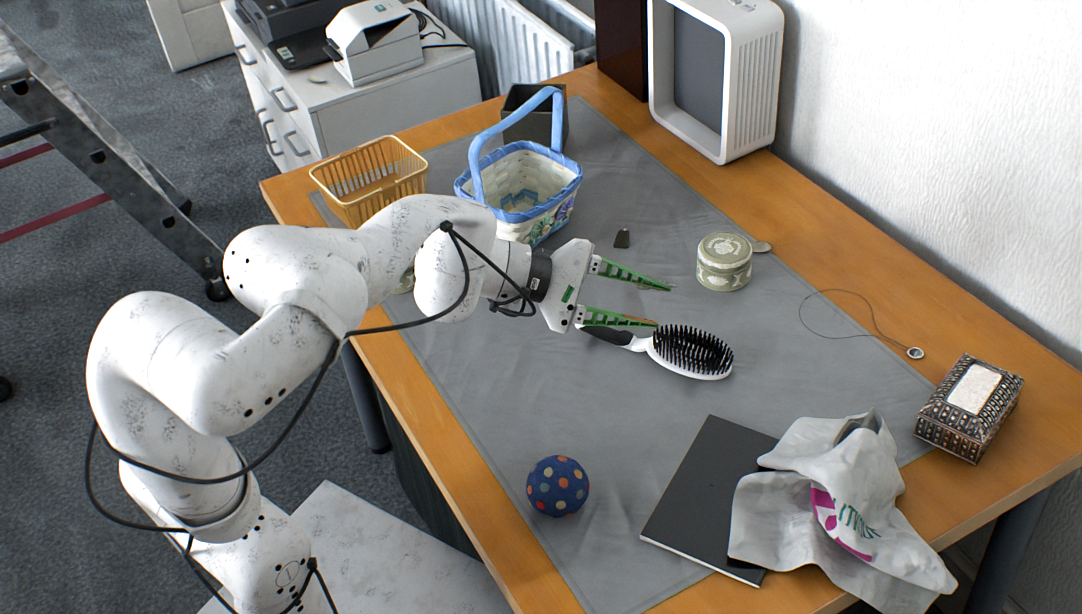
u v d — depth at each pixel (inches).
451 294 43.94
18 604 81.39
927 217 59.89
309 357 34.25
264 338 32.73
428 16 98.62
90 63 153.10
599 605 44.36
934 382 52.27
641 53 72.60
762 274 59.74
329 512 56.73
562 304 49.08
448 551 54.06
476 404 54.02
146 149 132.70
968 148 54.89
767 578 44.63
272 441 92.08
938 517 46.17
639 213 65.27
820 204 64.29
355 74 88.70
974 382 48.92
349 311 34.96
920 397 51.56
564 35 87.73
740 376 53.79
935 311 56.15
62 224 121.42
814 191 65.37
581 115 74.85
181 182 125.96
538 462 47.59
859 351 54.35
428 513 78.59
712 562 45.15
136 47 155.77
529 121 68.63
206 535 38.44
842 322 56.12
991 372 49.30
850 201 65.83
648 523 46.91
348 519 56.25
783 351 54.87
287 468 89.51
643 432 51.50
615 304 58.95
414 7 100.73
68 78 150.04
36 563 84.27
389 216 40.97
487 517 48.48
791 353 54.71
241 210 120.18
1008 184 53.35
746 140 67.50
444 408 54.06
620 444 51.05
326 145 90.68
